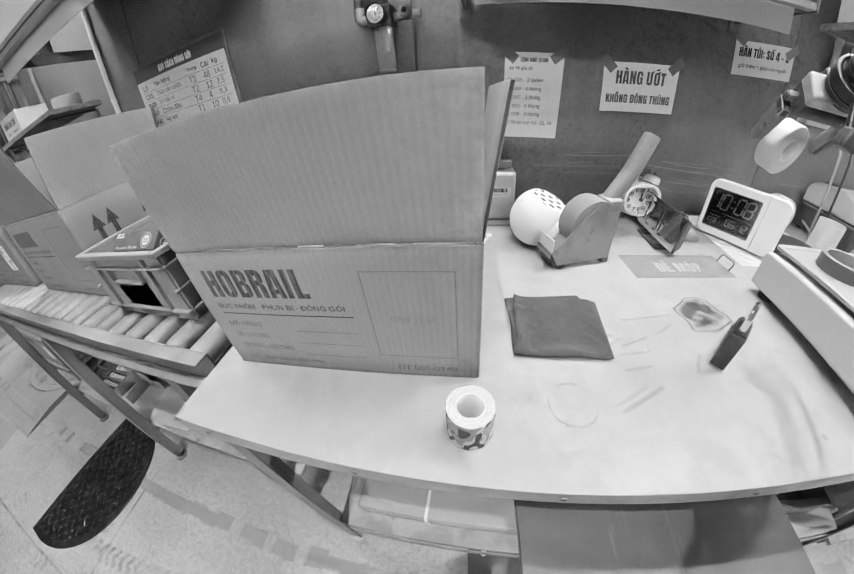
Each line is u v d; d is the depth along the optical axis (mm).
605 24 542
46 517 733
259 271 292
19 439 1014
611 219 497
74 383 1347
